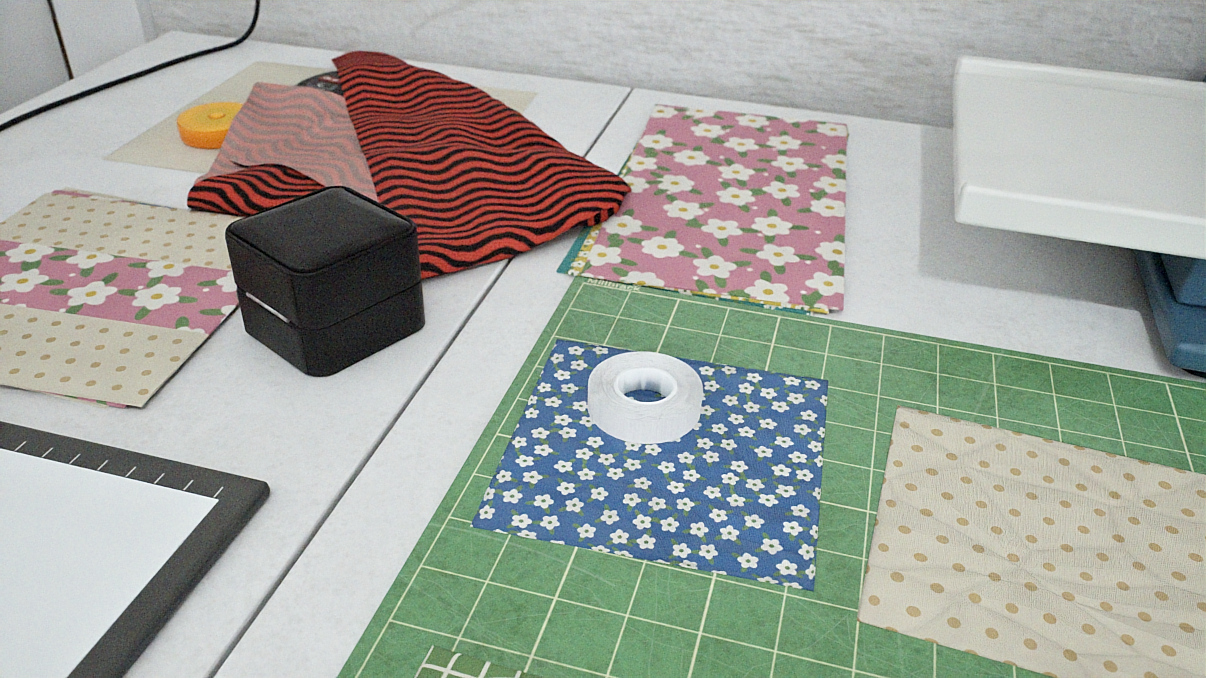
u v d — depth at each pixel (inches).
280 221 17.81
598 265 20.88
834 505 15.34
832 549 14.59
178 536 14.17
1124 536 14.94
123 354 17.91
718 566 14.23
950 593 13.94
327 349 17.49
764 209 23.17
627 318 19.43
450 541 14.51
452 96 27.16
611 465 15.92
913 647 13.19
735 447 16.36
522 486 15.47
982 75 24.49
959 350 18.85
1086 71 23.89
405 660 12.81
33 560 13.74
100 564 13.71
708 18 30.10
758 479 15.74
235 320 19.22
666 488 15.52
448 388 17.63
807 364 18.34
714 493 15.46
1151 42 27.19
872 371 18.22
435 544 14.46
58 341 18.19
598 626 13.33
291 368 18.00
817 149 26.03
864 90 30.00
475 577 13.97
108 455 15.55
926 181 25.06
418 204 22.23
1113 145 21.08
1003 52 28.36
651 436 16.27
